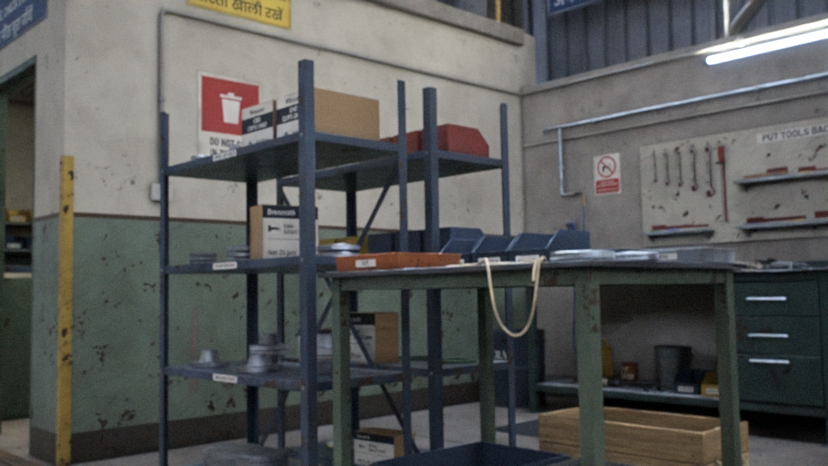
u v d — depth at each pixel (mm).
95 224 4110
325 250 2855
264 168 3203
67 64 4068
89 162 4110
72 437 3964
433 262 2420
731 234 5200
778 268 4311
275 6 4946
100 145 4155
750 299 4314
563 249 2584
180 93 4480
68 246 4009
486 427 2908
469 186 6033
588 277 1836
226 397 4548
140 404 4208
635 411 2945
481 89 6198
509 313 3237
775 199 5007
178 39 4493
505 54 6422
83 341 4031
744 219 5143
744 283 4385
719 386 2290
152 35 4390
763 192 5062
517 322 6305
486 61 6260
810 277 4148
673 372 5132
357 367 3258
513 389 3223
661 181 5572
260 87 4834
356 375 2775
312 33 5130
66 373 3962
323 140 2664
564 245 2589
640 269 1993
